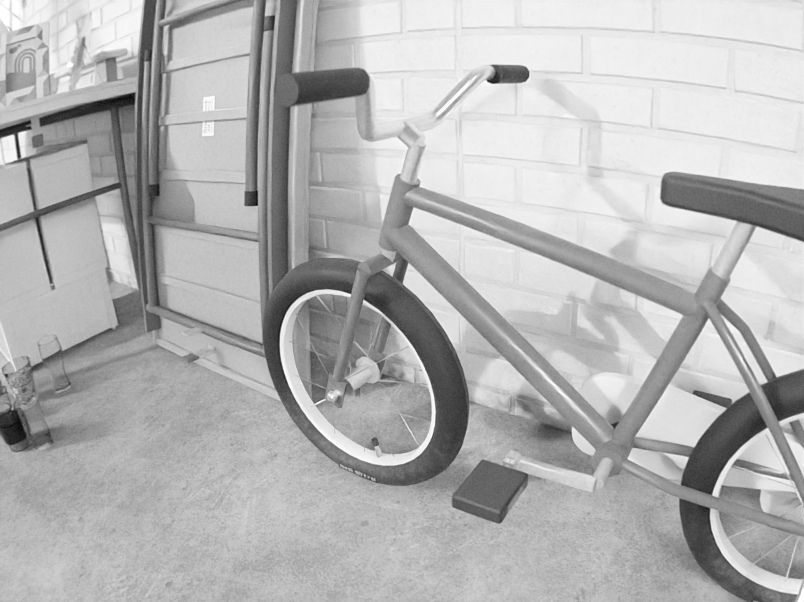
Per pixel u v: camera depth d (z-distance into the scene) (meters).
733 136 0.734
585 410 0.708
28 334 1.288
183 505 0.904
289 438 1.095
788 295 0.777
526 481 0.666
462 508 0.635
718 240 0.813
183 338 1.378
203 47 1.086
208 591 0.737
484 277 1.066
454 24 0.887
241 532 0.856
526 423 1.136
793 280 0.764
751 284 0.805
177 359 1.386
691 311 0.583
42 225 1.261
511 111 0.904
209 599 0.723
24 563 0.718
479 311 0.722
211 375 1.314
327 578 0.780
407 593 0.758
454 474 1.000
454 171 1.007
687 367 0.923
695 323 0.586
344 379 0.872
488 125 0.936
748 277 0.804
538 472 0.684
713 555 0.677
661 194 0.550
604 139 0.843
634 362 0.974
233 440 1.083
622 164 0.844
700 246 0.829
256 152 1.028
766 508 0.824
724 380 0.890
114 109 1.306
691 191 0.525
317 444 0.999
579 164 0.884
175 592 0.726
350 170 1.129
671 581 0.749
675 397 0.695
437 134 0.994
